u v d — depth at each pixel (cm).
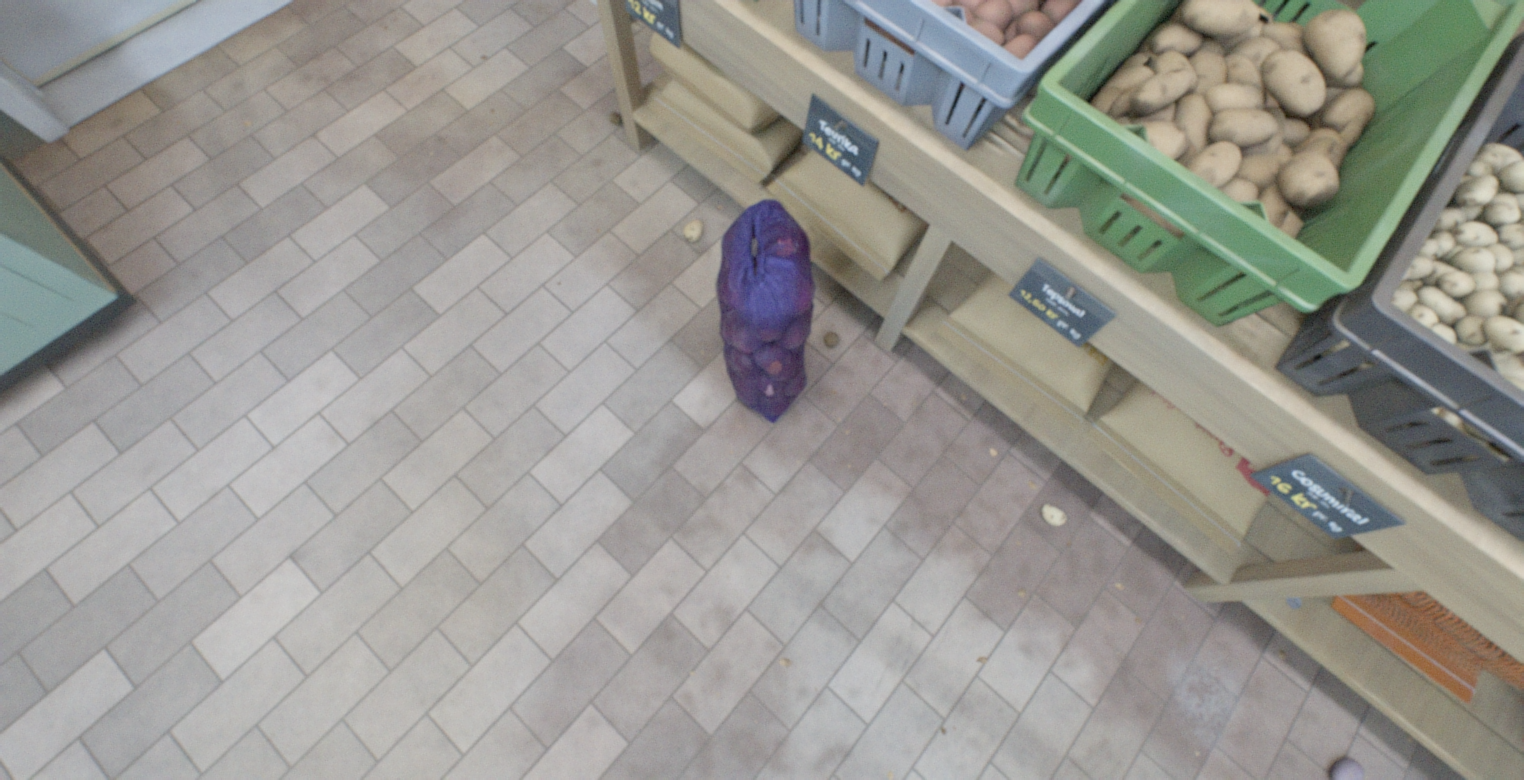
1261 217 69.7
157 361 135.4
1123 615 128.5
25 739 110.6
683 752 115.6
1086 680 123.8
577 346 142.1
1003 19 88.8
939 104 89.3
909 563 129.7
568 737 115.4
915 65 86.1
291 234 147.8
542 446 133.8
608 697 118.0
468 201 153.7
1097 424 122.2
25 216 124.5
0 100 141.7
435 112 162.4
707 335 144.9
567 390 138.4
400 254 147.6
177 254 144.4
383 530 126.1
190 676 115.3
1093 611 128.4
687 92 141.4
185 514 125.0
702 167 145.3
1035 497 136.0
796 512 132.0
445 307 143.6
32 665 114.5
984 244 93.4
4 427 128.8
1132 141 70.3
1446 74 83.5
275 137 156.9
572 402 137.5
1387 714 114.0
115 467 127.4
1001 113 91.4
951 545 131.4
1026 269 91.1
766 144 137.5
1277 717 123.4
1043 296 90.9
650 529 129.1
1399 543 80.2
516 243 150.4
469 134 160.6
